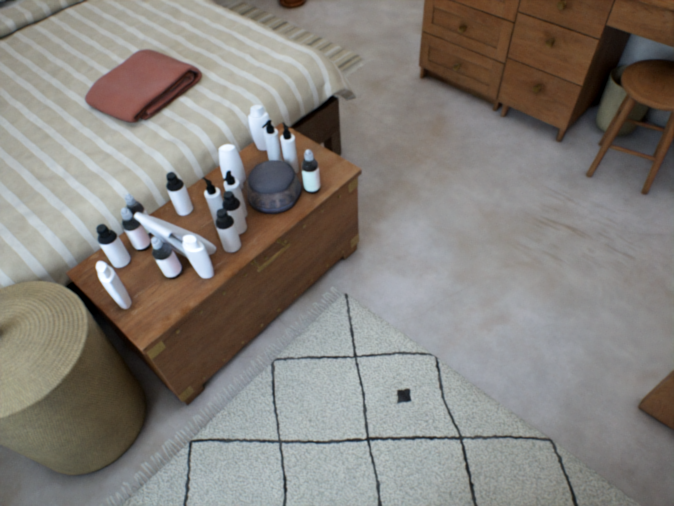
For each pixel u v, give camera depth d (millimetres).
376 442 1667
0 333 1311
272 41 2172
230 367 1862
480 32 2433
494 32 2384
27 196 1682
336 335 1912
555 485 1565
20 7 2360
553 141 2513
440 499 1558
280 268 1765
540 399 1739
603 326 1894
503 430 1673
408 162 2470
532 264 2076
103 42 2238
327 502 1568
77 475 1656
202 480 1622
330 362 1848
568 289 1997
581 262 2071
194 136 1826
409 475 1603
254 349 1901
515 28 2257
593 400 1728
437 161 2465
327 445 1669
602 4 1961
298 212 1695
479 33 2440
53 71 2114
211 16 2331
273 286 1792
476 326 1917
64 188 1704
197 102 1951
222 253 1605
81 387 1358
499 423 1688
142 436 1724
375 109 2727
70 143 1844
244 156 1874
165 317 1473
